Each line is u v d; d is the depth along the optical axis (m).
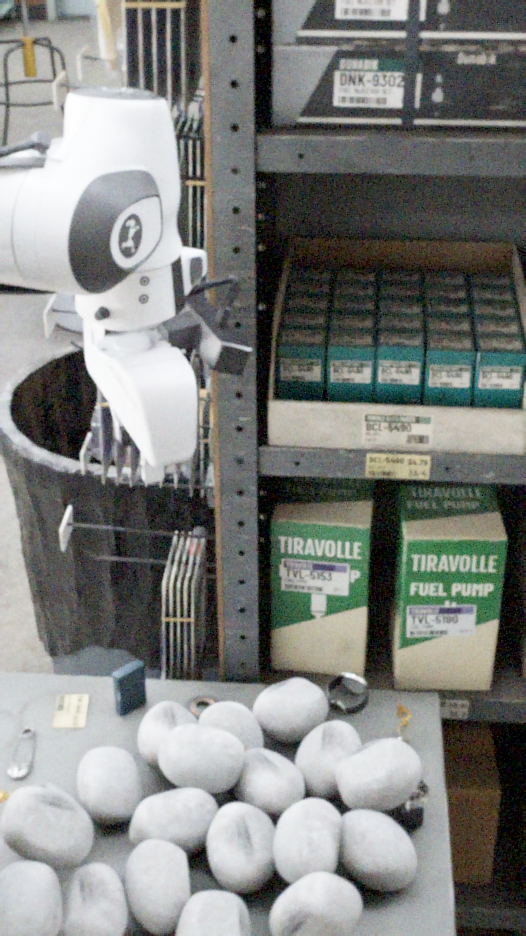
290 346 1.274
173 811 1.180
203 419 1.782
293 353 1.278
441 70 1.103
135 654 2.295
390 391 1.292
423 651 1.416
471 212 1.451
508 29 1.081
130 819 1.238
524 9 1.072
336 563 1.388
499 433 1.257
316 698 1.324
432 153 1.118
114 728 1.364
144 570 2.175
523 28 1.080
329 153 1.125
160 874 1.115
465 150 1.114
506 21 1.078
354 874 1.153
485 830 1.591
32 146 0.897
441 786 1.288
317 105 1.127
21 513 2.276
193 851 1.190
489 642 1.408
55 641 2.392
